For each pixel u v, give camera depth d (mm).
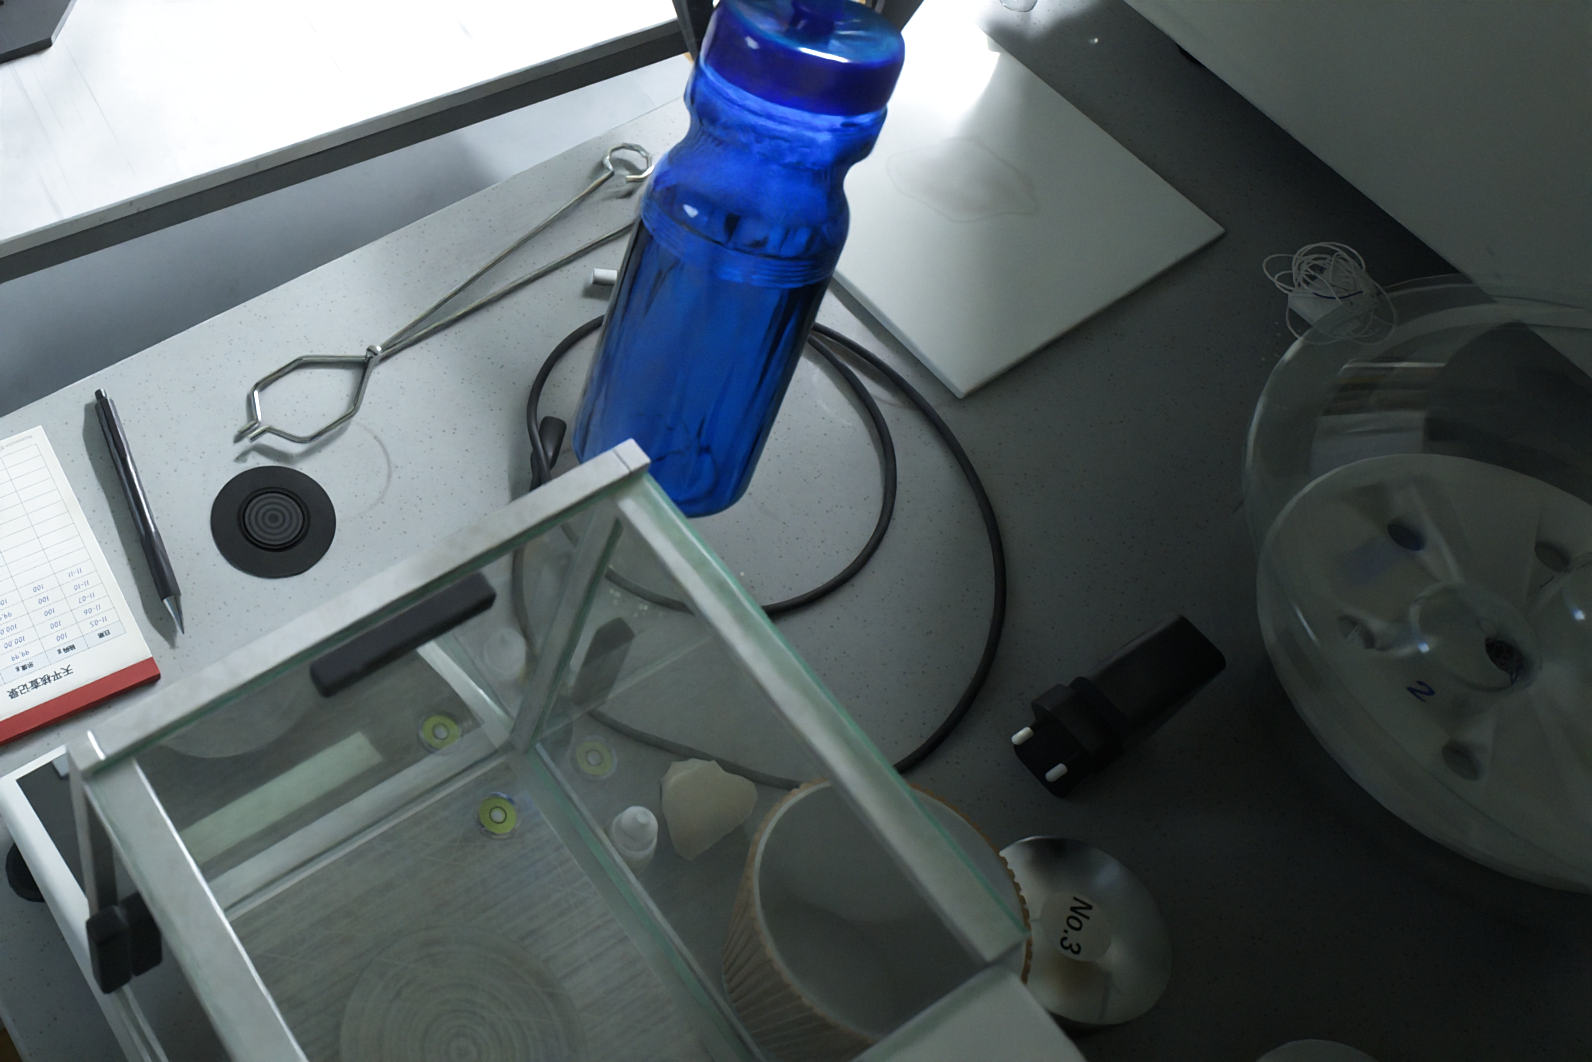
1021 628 863
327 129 1109
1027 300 968
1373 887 789
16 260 1081
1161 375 948
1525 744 761
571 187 1028
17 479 910
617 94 1799
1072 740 758
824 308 976
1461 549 815
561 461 921
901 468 916
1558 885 728
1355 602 800
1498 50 880
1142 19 1102
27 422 938
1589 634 790
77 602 869
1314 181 1025
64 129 1111
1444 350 956
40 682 845
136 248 1690
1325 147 986
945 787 817
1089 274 978
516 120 1780
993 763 824
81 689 843
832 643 860
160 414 940
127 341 1627
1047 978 731
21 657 853
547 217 1004
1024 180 1017
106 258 1683
